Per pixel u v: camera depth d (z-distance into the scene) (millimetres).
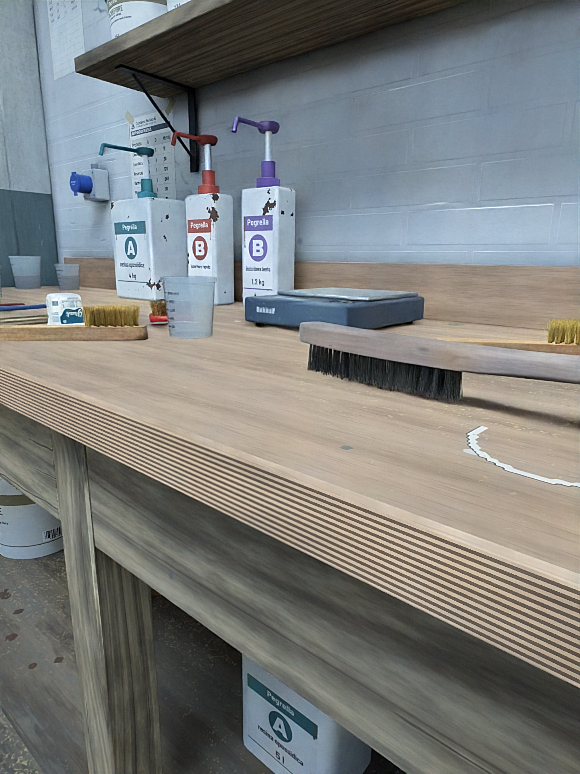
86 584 548
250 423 327
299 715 716
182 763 809
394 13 833
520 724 241
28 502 1295
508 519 210
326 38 932
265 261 984
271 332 727
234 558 367
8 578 1265
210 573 391
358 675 306
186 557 410
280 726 750
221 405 366
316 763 711
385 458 273
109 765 600
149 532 442
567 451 286
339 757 708
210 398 384
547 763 236
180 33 919
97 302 1153
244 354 560
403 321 796
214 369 483
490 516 213
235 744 842
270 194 946
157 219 1162
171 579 432
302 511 253
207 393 398
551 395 406
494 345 555
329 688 325
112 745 590
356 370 437
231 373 467
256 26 887
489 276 827
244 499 282
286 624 342
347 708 318
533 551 187
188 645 1055
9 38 1611
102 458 475
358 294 769
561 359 308
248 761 814
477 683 253
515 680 239
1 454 660
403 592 221
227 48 982
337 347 435
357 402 379
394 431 316
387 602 281
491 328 801
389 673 290
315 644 327
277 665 357
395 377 408
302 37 929
